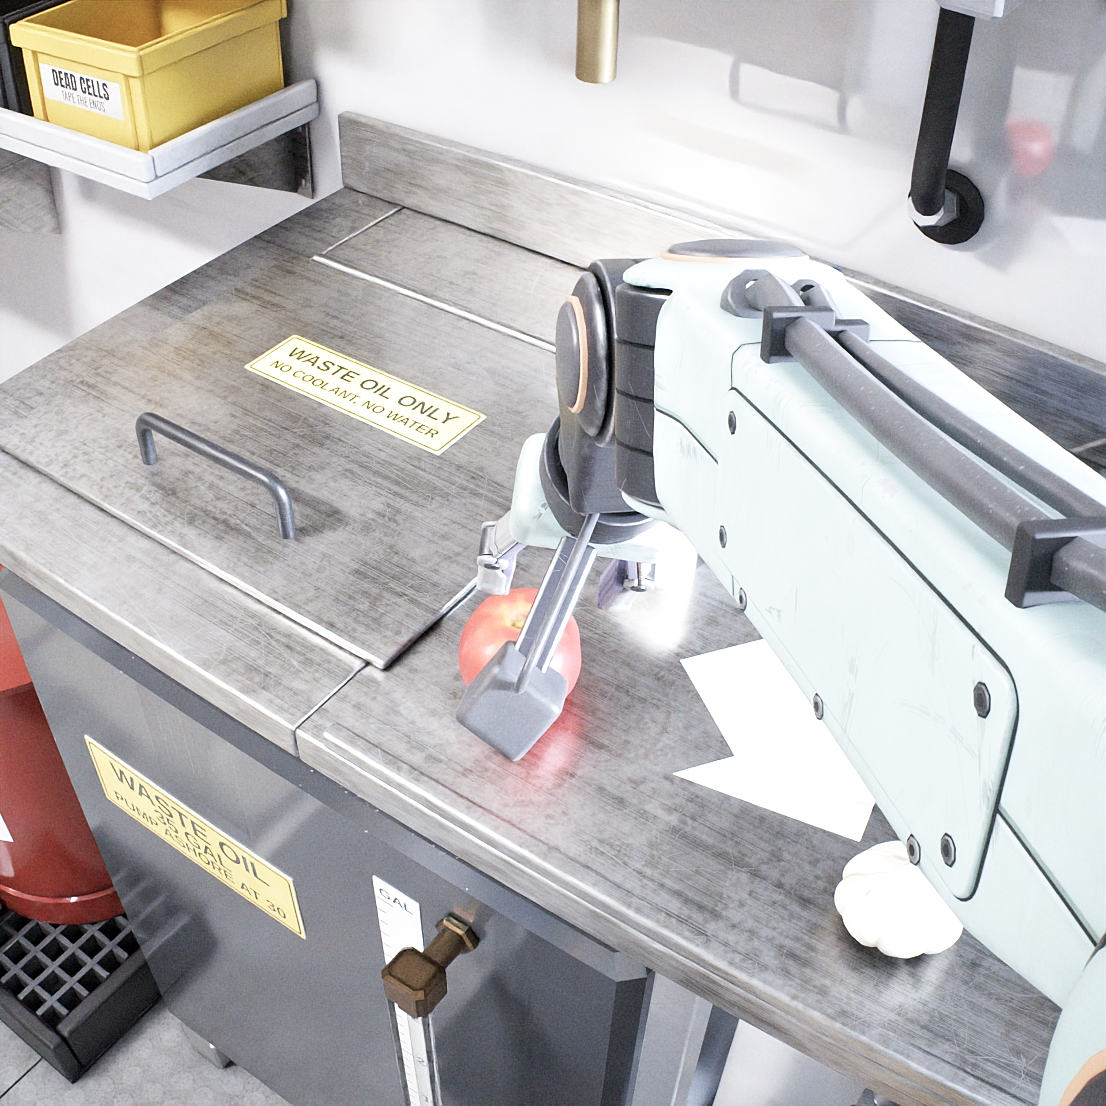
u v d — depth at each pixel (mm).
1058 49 705
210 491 779
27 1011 1315
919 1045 521
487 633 628
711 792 625
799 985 532
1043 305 807
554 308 956
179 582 728
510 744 376
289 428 828
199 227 1280
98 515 771
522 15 914
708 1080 1092
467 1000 824
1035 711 131
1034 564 135
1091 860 120
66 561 739
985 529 148
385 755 623
